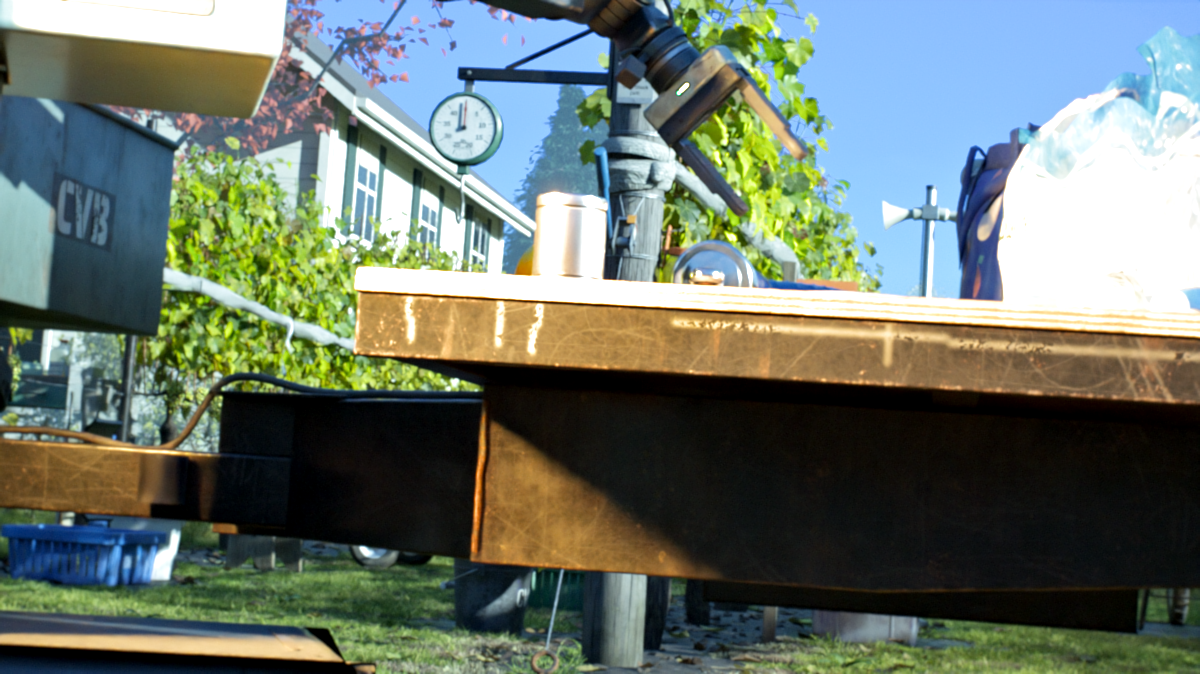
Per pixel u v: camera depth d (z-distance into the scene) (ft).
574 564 6.887
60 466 8.500
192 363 33.830
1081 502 6.693
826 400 10.013
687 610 24.766
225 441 8.449
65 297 8.596
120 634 6.126
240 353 36.117
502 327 5.909
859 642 24.376
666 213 19.403
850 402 10.044
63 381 37.506
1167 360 5.652
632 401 6.925
